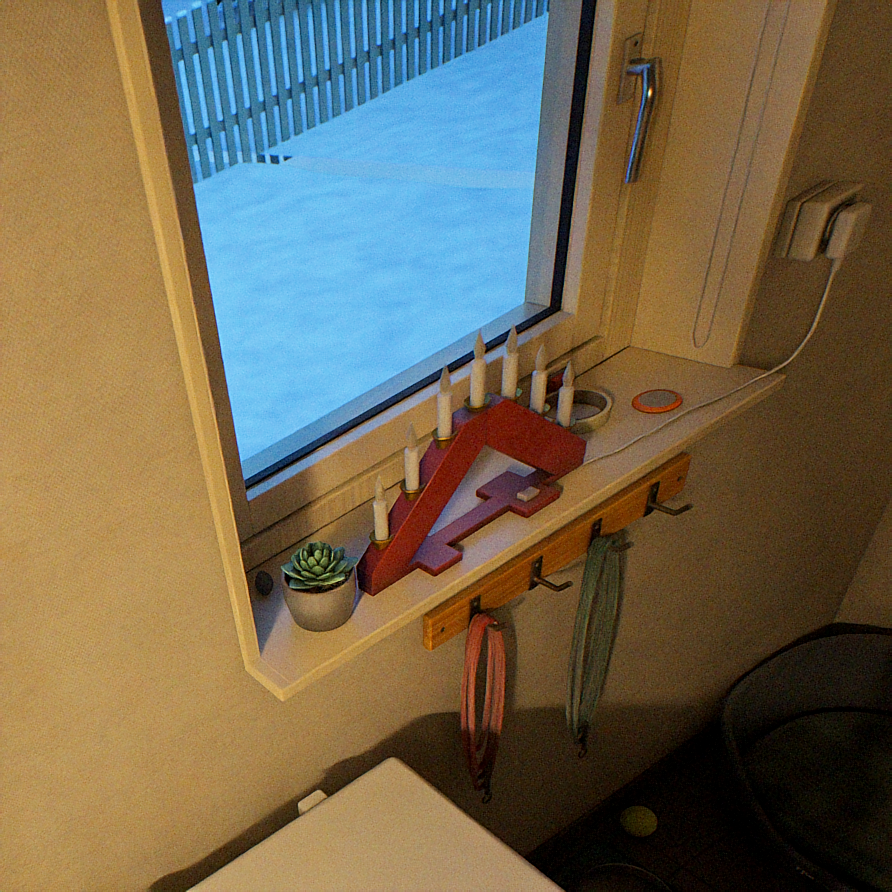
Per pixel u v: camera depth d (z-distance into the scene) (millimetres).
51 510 737
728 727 1617
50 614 799
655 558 1292
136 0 544
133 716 932
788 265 1045
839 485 1457
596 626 1247
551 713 1415
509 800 1528
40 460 705
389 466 1093
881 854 1516
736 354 1076
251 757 1079
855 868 1513
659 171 1033
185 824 1091
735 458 1241
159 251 651
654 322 1139
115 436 727
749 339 1092
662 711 1637
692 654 1556
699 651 1563
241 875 1003
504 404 900
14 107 555
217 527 831
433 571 963
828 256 980
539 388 925
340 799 1038
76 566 783
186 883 1170
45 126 570
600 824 1794
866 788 1622
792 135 903
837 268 990
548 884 889
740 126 919
